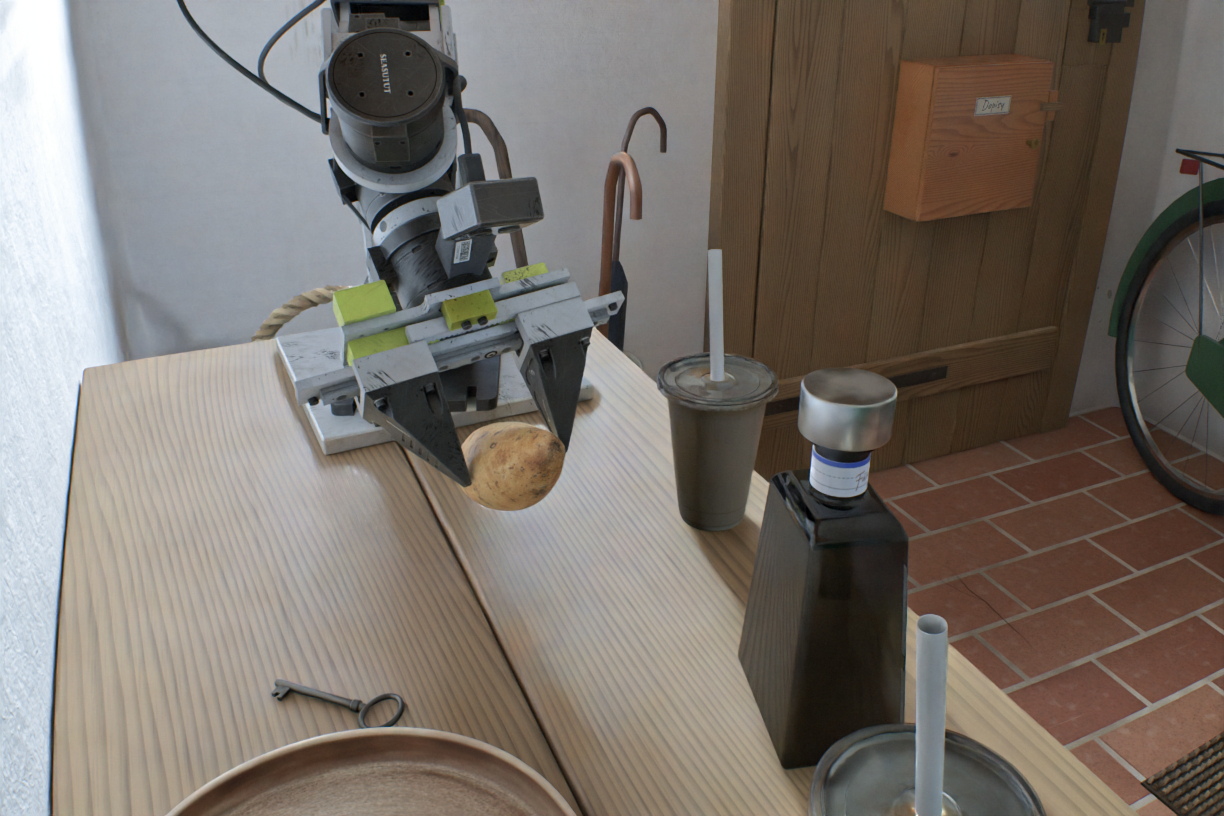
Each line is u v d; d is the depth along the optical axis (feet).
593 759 1.552
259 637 1.814
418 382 1.808
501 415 2.591
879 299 7.227
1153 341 8.588
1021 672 5.876
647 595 1.921
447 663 1.750
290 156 5.343
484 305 1.856
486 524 2.146
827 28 6.183
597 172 6.098
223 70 5.045
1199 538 7.105
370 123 1.683
